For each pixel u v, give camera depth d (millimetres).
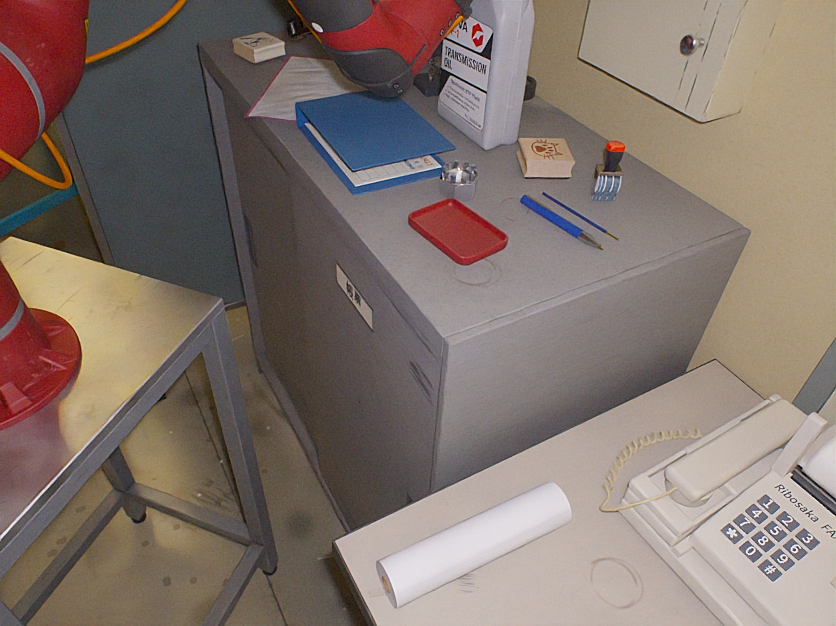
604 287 711
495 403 747
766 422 720
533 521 669
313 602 1337
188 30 1342
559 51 1012
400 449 897
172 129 1451
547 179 876
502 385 730
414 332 720
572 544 697
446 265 726
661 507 660
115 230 1530
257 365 1779
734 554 631
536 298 689
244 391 1750
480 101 896
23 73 583
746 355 876
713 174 834
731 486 682
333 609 1328
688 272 786
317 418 1325
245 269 1556
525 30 831
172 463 1572
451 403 699
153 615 1305
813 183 723
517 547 670
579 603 650
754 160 778
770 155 758
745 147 783
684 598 658
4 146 572
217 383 962
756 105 754
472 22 856
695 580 645
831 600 591
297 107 941
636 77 809
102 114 1359
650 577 673
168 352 801
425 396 751
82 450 691
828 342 766
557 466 771
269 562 1327
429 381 725
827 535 625
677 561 660
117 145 1413
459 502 730
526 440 848
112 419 725
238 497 1511
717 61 705
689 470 669
